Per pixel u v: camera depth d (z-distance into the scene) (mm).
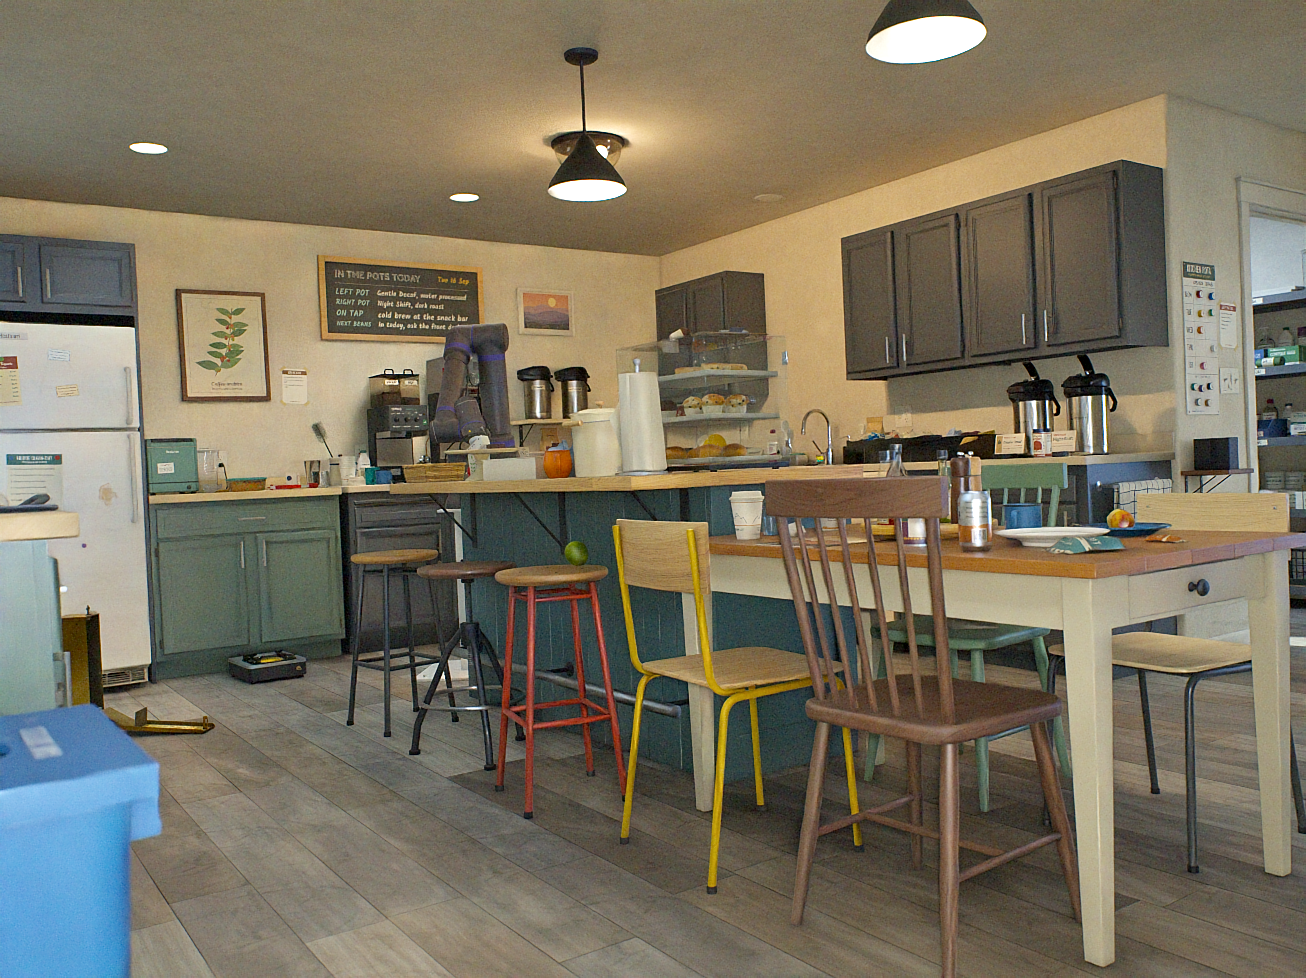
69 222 5586
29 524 1590
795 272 6537
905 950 2062
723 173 5566
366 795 3230
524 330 7053
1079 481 4336
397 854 2708
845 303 5753
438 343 6733
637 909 2306
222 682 5194
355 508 5782
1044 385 4784
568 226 6616
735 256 6996
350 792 3268
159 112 4308
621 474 3061
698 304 6823
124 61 3781
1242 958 1970
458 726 4067
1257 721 2347
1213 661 2444
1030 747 3440
